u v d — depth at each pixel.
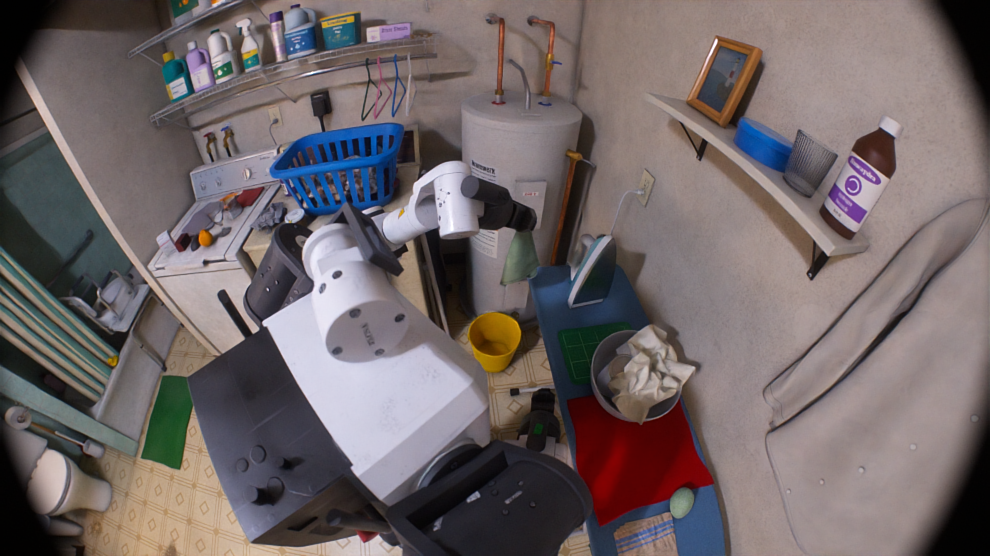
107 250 1.289
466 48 1.272
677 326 0.866
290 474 0.186
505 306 1.740
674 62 0.698
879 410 0.197
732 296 0.631
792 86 0.356
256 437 0.202
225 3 0.639
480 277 1.690
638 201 1.050
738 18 0.418
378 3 1.035
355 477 0.198
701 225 0.735
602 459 0.629
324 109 1.312
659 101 0.582
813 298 0.390
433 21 1.150
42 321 0.503
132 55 0.576
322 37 1.001
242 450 0.188
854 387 0.248
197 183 1.236
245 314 1.229
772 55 0.374
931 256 0.138
